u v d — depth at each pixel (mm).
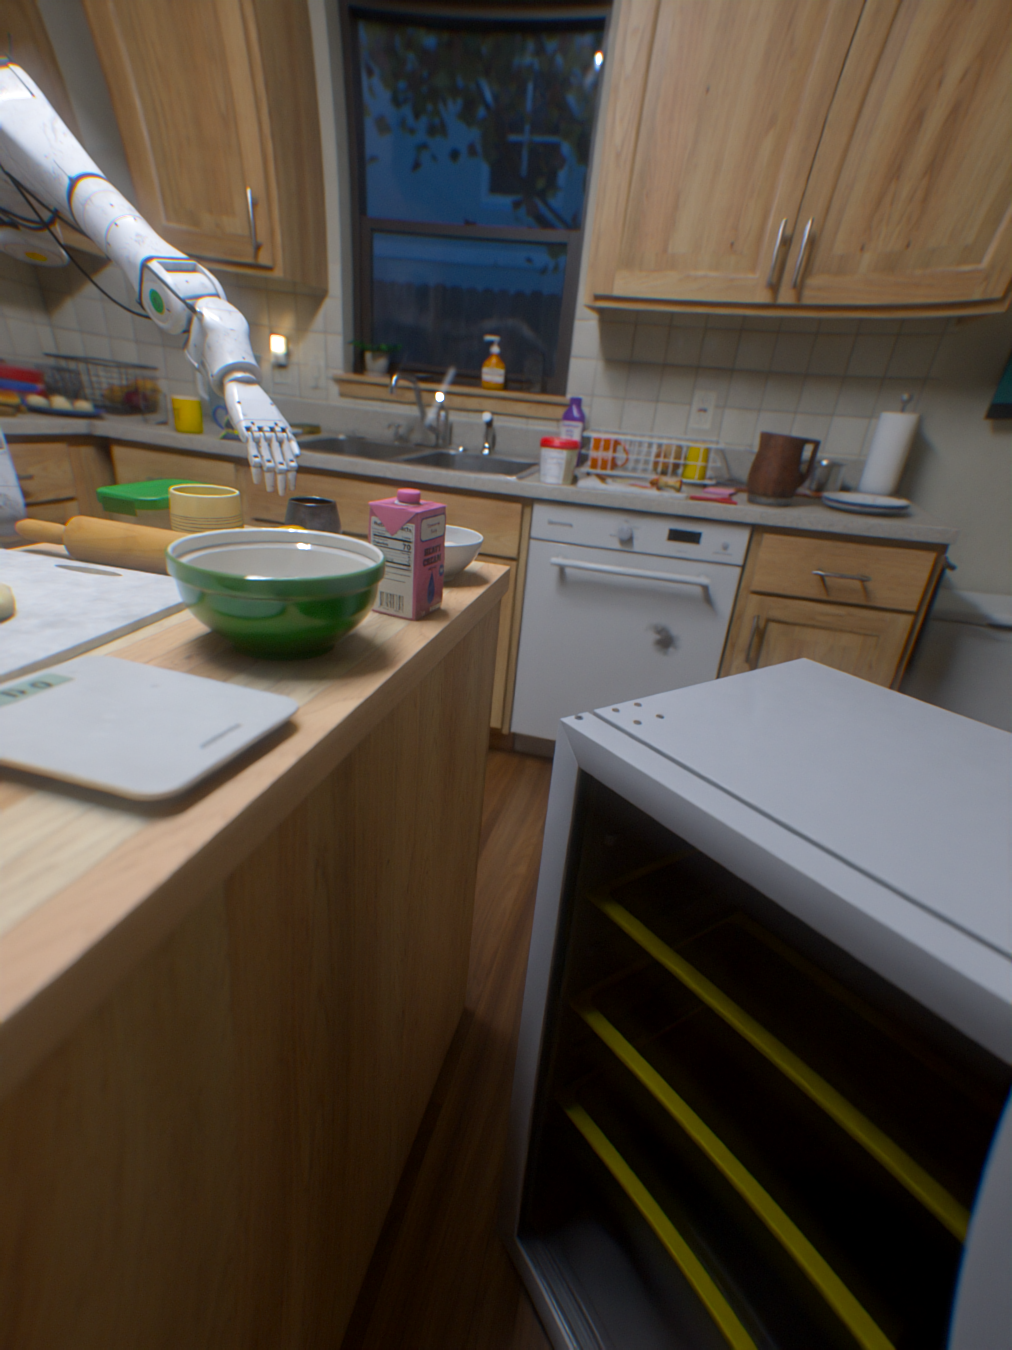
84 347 2890
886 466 2219
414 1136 1232
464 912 1309
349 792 666
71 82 2581
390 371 2719
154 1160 476
